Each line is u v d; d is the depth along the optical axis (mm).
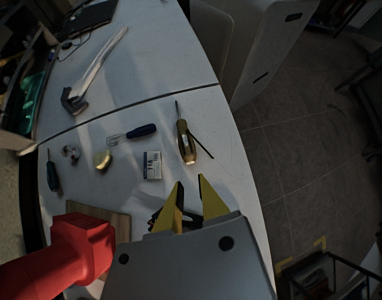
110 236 230
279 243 858
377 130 981
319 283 591
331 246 805
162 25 412
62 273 111
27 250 255
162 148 300
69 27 421
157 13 441
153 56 367
